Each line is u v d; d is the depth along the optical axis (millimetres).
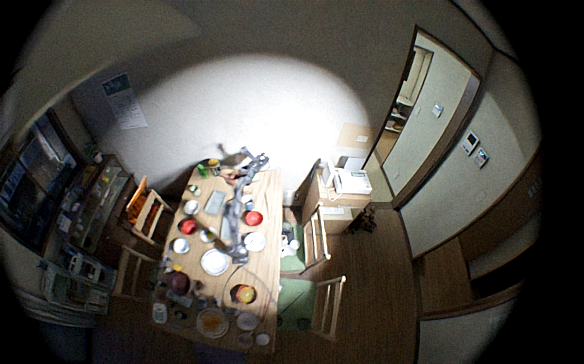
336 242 1709
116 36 76
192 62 803
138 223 1011
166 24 116
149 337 917
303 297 1018
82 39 51
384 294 1252
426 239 1263
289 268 1169
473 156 704
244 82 918
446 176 1073
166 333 1000
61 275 577
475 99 554
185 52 747
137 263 948
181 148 1372
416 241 1426
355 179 1215
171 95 975
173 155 1445
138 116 1091
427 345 556
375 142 1153
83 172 1127
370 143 1177
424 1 263
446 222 1011
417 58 2027
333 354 913
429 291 1114
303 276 1489
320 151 1303
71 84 63
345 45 671
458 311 487
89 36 55
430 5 260
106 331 764
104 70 714
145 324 1008
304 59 778
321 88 906
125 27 80
